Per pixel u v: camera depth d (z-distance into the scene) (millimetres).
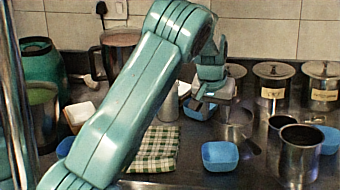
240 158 1444
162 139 1524
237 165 1415
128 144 778
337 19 1716
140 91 791
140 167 1386
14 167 947
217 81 1152
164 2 809
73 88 1849
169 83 821
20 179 956
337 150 1470
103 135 779
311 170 1319
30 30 1910
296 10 1723
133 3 1800
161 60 796
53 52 1671
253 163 1422
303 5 1712
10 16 830
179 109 1697
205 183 1348
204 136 1548
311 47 1773
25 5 1867
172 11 801
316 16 1722
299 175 1322
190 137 1545
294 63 1780
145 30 817
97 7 1783
